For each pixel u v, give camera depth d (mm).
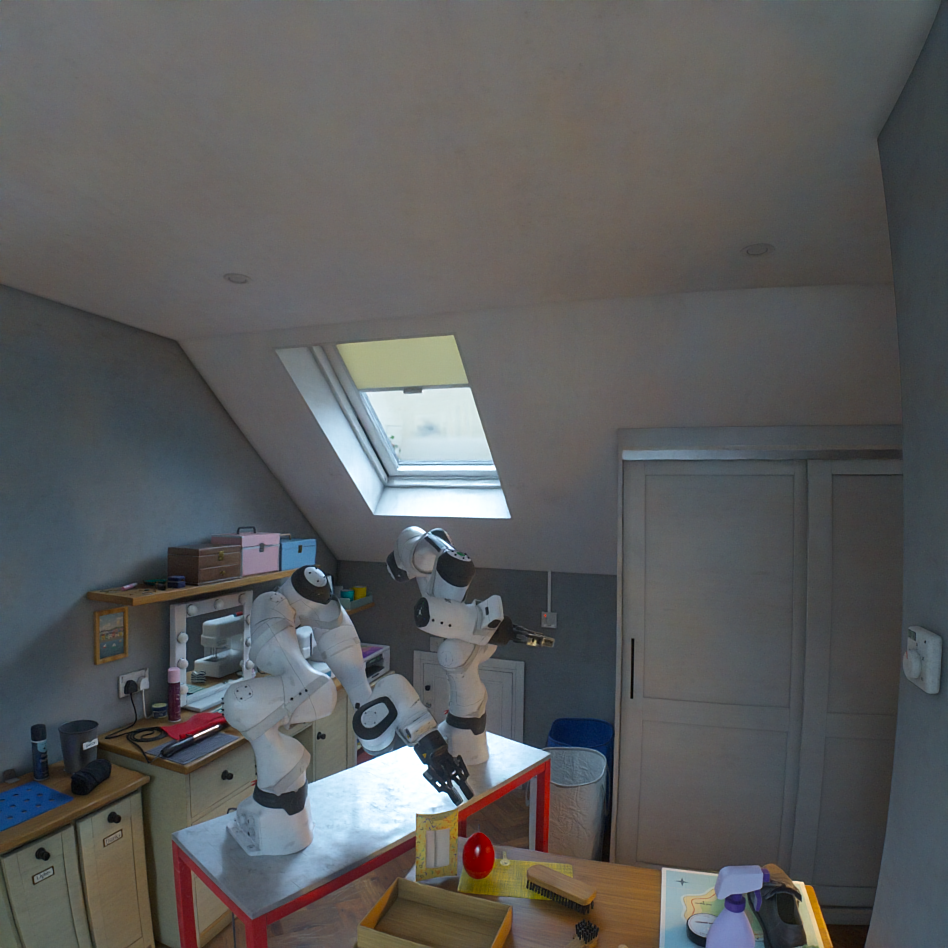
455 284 1786
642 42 783
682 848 2206
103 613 2075
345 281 1771
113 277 1700
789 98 876
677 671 2257
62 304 1919
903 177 857
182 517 2491
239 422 2809
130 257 1556
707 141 1018
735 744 2173
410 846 1326
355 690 1530
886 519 2023
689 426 2243
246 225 1389
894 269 931
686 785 2219
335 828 1330
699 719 2214
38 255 1503
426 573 1601
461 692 1724
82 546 2013
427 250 1541
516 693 3311
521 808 3056
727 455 2195
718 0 690
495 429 2479
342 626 1527
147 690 2278
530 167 1135
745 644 2185
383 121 990
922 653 782
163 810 1883
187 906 1233
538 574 3321
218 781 2009
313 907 2185
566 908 1060
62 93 853
